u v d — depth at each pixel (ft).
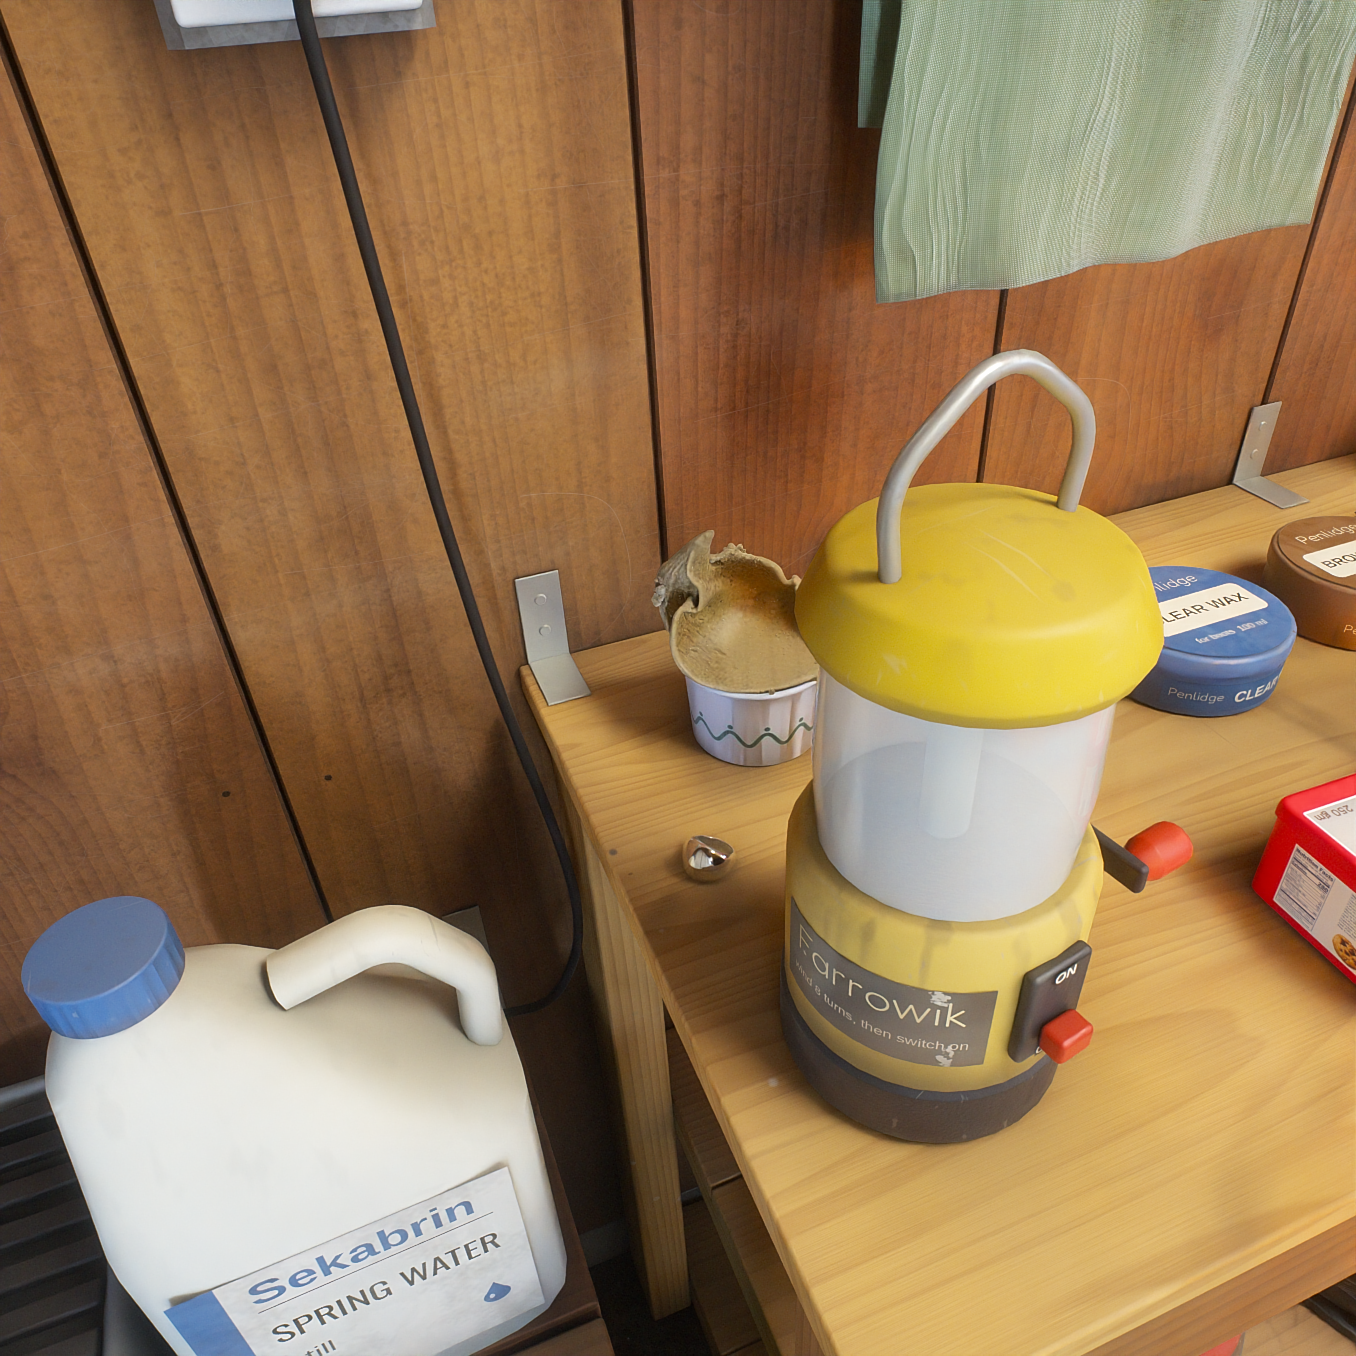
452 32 1.360
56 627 1.587
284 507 1.617
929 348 1.889
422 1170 1.369
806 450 1.911
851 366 1.850
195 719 1.753
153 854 1.866
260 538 1.629
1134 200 1.511
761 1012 1.294
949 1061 1.048
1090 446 0.881
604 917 2.068
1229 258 2.026
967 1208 1.087
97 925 1.232
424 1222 1.415
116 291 1.380
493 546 1.783
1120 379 2.091
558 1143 2.821
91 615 1.596
